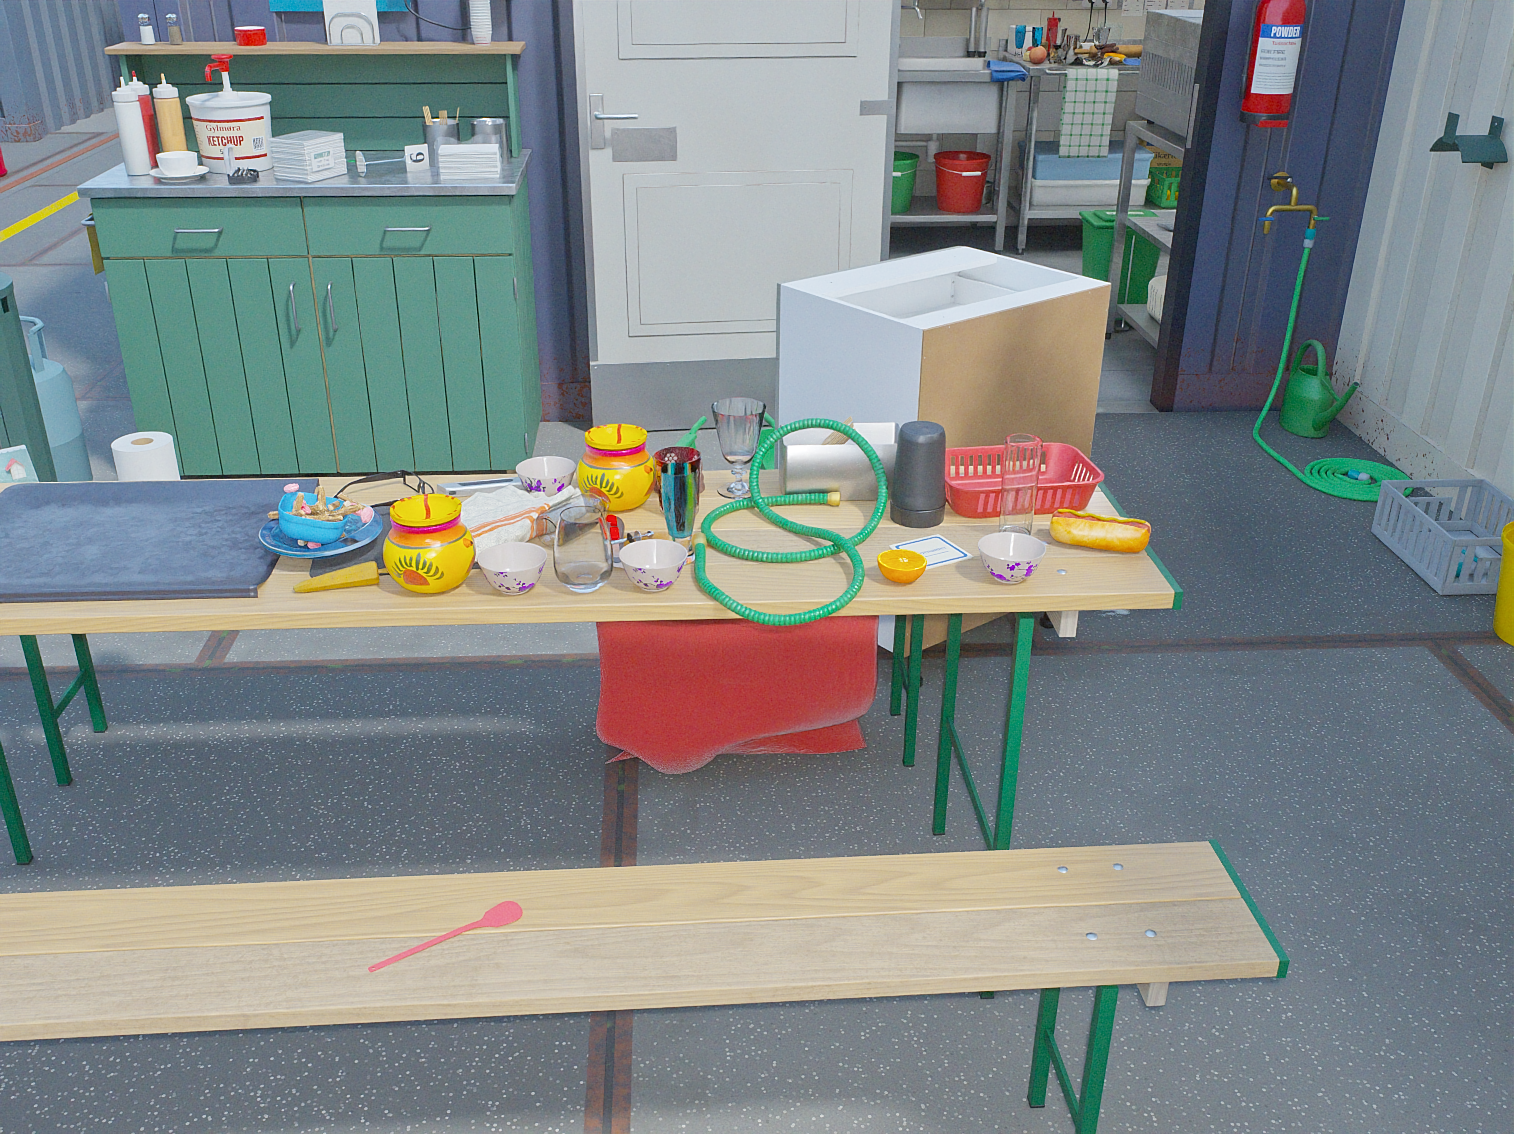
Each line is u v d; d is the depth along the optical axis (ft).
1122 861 6.386
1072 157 22.188
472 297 13.397
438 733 10.145
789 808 9.347
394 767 9.755
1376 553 12.952
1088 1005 7.722
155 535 7.131
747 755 9.910
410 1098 7.109
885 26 14.128
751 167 14.553
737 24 13.899
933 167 24.658
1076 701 10.586
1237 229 15.533
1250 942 5.902
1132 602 6.650
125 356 13.454
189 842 8.985
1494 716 10.425
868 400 9.997
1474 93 13.330
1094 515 7.040
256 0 13.869
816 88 14.298
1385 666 11.083
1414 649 11.331
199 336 13.410
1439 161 14.065
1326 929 8.293
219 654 11.160
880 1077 7.250
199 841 8.995
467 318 13.485
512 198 13.215
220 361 13.530
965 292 11.520
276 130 14.282
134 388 13.599
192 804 9.353
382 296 13.342
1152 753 9.959
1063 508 7.427
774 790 9.531
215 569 6.790
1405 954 8.102
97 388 16.945
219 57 13.007
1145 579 6.753
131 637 11.403
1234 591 12.243
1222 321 15.997
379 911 6.051
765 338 15.392
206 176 13.145
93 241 13.533
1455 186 13.685
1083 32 23.801
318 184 12.830
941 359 9.583
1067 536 7.013
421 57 14.054
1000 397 10.123
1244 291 15.846
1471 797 9.499
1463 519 13.637
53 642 11.322
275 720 10.291
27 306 20.158
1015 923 6.002
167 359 13.491
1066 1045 7.455
